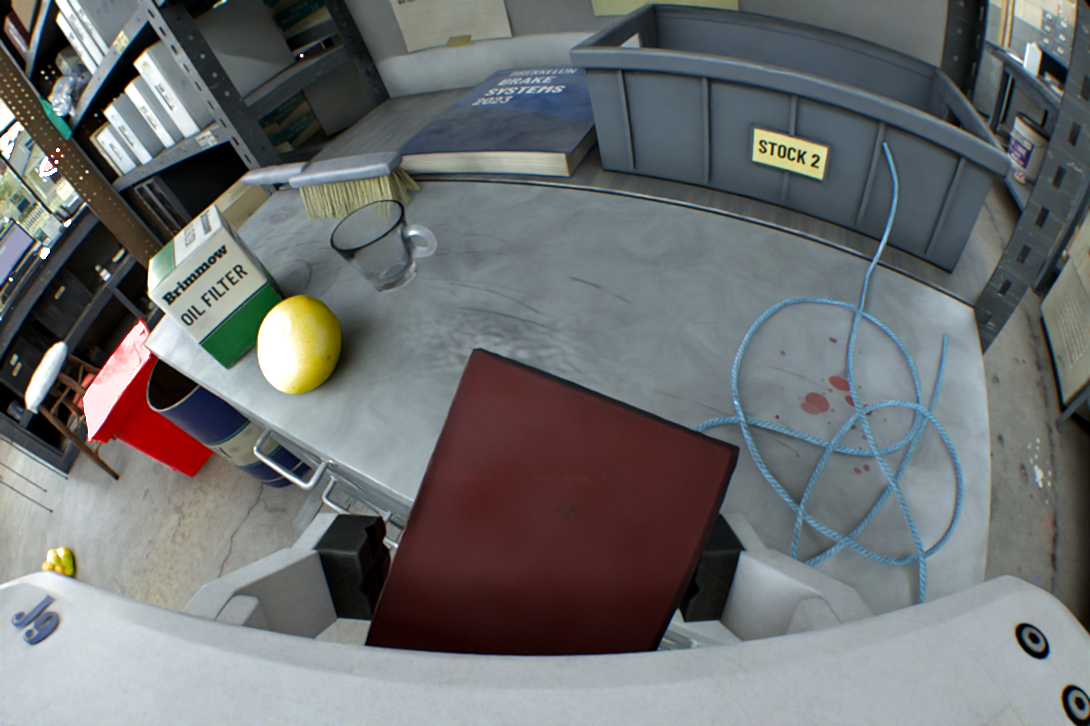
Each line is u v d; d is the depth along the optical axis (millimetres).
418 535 76
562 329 301
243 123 494
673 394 257
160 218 930
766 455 223
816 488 206
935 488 177
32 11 229
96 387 1356
